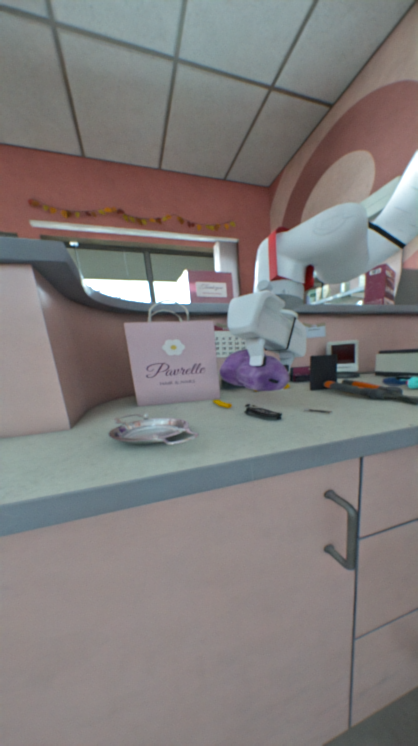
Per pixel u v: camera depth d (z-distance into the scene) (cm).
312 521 26.4
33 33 120.0
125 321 58.1
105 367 53.4
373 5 116.4
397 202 32.9
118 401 53.0
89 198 200.0
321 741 35.2
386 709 43.7
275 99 157.7
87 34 121.8
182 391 47.2
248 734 29.9
